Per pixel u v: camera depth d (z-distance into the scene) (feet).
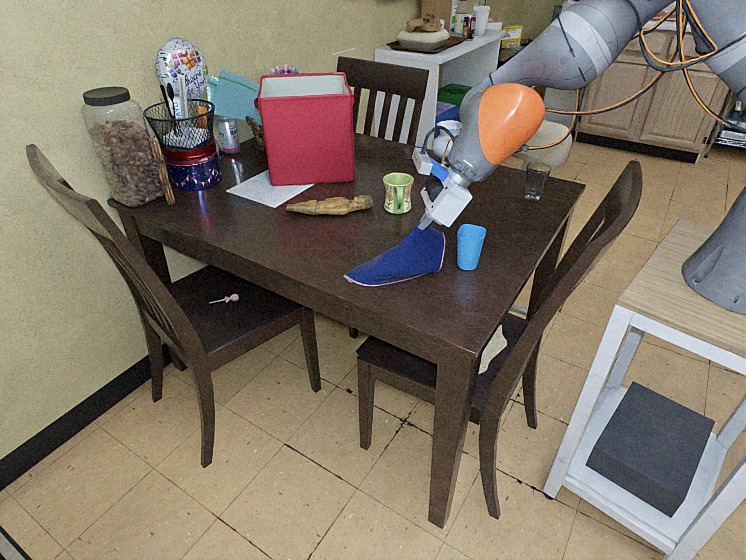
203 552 4.489
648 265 3.706
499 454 5.313
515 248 4.121
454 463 3.991
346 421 5.671
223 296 5.172
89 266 5.050
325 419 5.695
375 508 4.825
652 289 3.462
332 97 4.628
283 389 6.064
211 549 4.511
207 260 4.508
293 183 5.098
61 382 5.206
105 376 5.662
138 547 4.527
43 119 4.241
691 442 4.489
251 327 4.809
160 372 5.748
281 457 5.290
